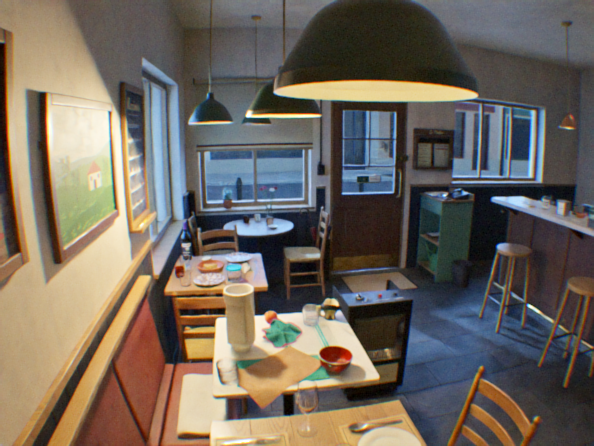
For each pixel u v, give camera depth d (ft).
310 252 13.457
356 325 7.658
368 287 13.993
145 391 5.092
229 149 13.568
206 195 14.410
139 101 6.627
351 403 7.799
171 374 6.364
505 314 11.430
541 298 10.610
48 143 3.032
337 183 14.697
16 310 2.480
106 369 3.695
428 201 14.643
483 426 6.687
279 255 14.902
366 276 15.059
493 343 9.802
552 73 15.250
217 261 9.141
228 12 10.886
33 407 2.481
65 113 3.450
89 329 3.892
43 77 2.953
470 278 14.594
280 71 1.639
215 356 5.419
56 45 3.138
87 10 3.809
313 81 1.433
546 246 10.420
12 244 2.450
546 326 10.334
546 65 15.106
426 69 1.330
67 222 3.549
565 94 15.618
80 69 3.842
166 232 10.968
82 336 3.728
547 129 15.830
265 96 4.610
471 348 9.667
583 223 8.450
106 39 4.641
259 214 13.706
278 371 5.064
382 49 1.340
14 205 2.450
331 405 7.753
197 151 13.386
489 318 11.257
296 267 15.133
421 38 1.375
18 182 2.626
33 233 2.876
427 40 1.381
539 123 16.103
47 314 3.013
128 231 6.026
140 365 5.175
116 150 5.433
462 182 15.538
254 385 4.746
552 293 10.116
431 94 2.079
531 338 9.820
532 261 11.082
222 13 10.950
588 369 7.933
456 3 9.307
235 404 5.646
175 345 9.336
